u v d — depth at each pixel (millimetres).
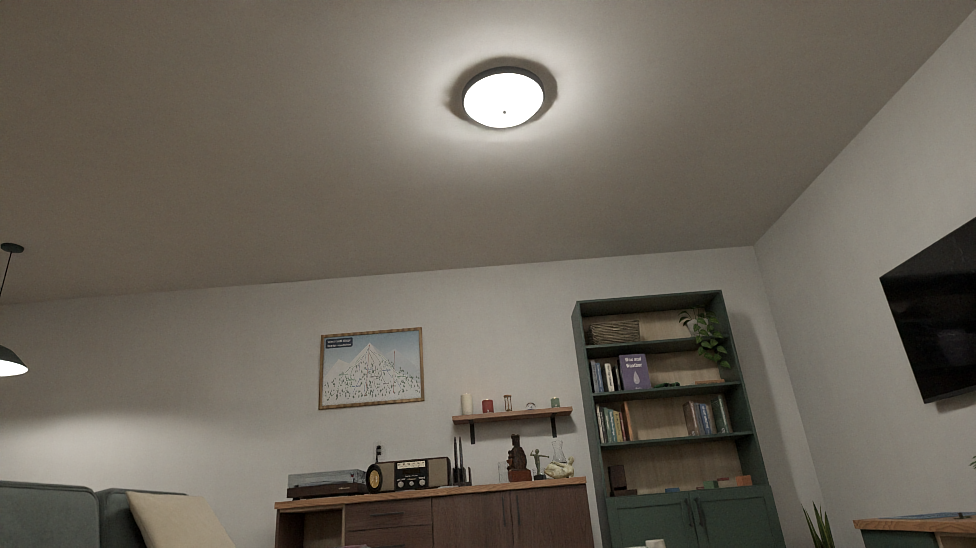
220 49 2277
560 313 4308
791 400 4040
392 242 3955
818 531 3722
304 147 2900
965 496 2635
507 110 2625
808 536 3712
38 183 3006
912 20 2423
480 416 3834
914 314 2765
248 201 3327
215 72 2388
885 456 3156
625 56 2487
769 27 2397
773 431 3962
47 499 1438
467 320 4298
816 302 3697
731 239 4350
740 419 3797
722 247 4477
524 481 3358
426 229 3818
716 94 2769
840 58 2604
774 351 4174
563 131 2945
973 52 2414
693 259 4457
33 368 4211
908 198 2841
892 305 2909
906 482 3009
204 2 2073
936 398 2670
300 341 4257
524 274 4431
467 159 3109
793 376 4047
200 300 4392
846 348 3424
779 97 2827
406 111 2707
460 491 3342
